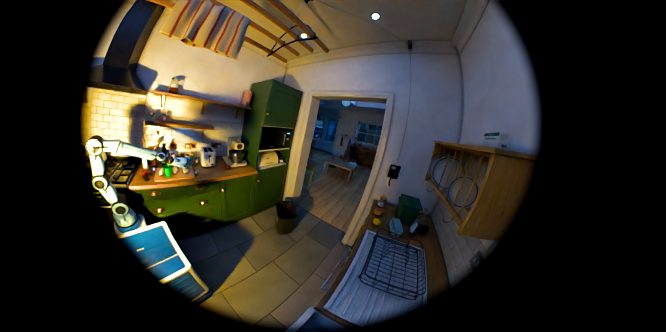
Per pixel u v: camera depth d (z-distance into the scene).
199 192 0.837
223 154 1.501
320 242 1.138
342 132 5.945
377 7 0.666
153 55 0.640
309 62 1.811
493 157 0.177
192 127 1.009
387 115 1.104
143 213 0.386
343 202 2.144
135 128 0.622
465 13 0.337
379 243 0.498
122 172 0.384
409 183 0.907
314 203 2.017
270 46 1.574
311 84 1.748
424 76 0.913
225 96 1.423
